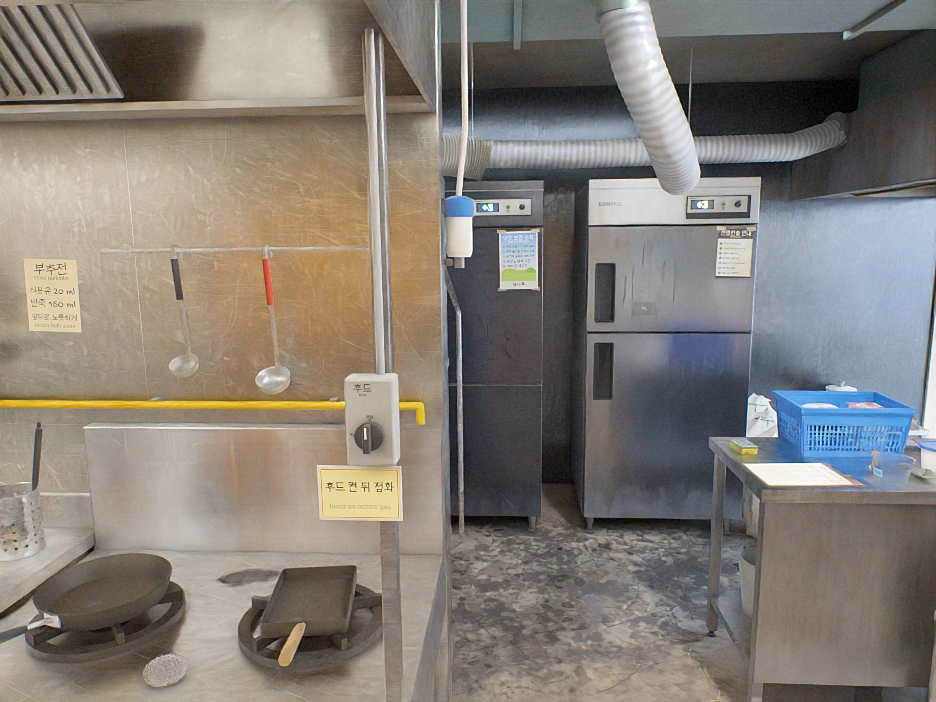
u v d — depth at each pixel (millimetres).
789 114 4117
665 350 3519
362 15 1650
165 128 1737
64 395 1873
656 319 3496
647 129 2004
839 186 3548
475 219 3473
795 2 2001
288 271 1779
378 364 1104
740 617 2587
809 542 2166
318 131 1715
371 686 1289
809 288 4279
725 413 3555
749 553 2687
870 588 2179
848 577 2177
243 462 1821
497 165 3424
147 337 1832
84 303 1826
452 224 1745
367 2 912
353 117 1704
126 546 1883
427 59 1492
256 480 1827
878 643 2208
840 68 3796
